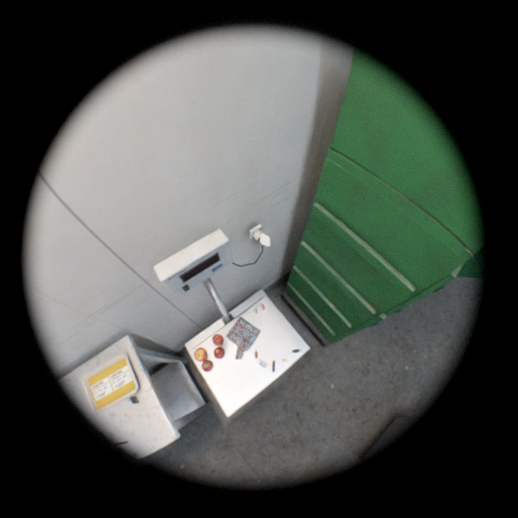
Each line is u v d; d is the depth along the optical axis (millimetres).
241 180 714
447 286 1962
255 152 660
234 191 731
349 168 662
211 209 724
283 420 1452
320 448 1335
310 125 720
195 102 435
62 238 450
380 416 1419
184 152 511
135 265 681
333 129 817
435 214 500
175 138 470
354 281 965
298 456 1313
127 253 624
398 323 1799
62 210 408
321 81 594
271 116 591
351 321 1181
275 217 1051
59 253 469
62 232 441
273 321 1358
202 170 586
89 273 576
